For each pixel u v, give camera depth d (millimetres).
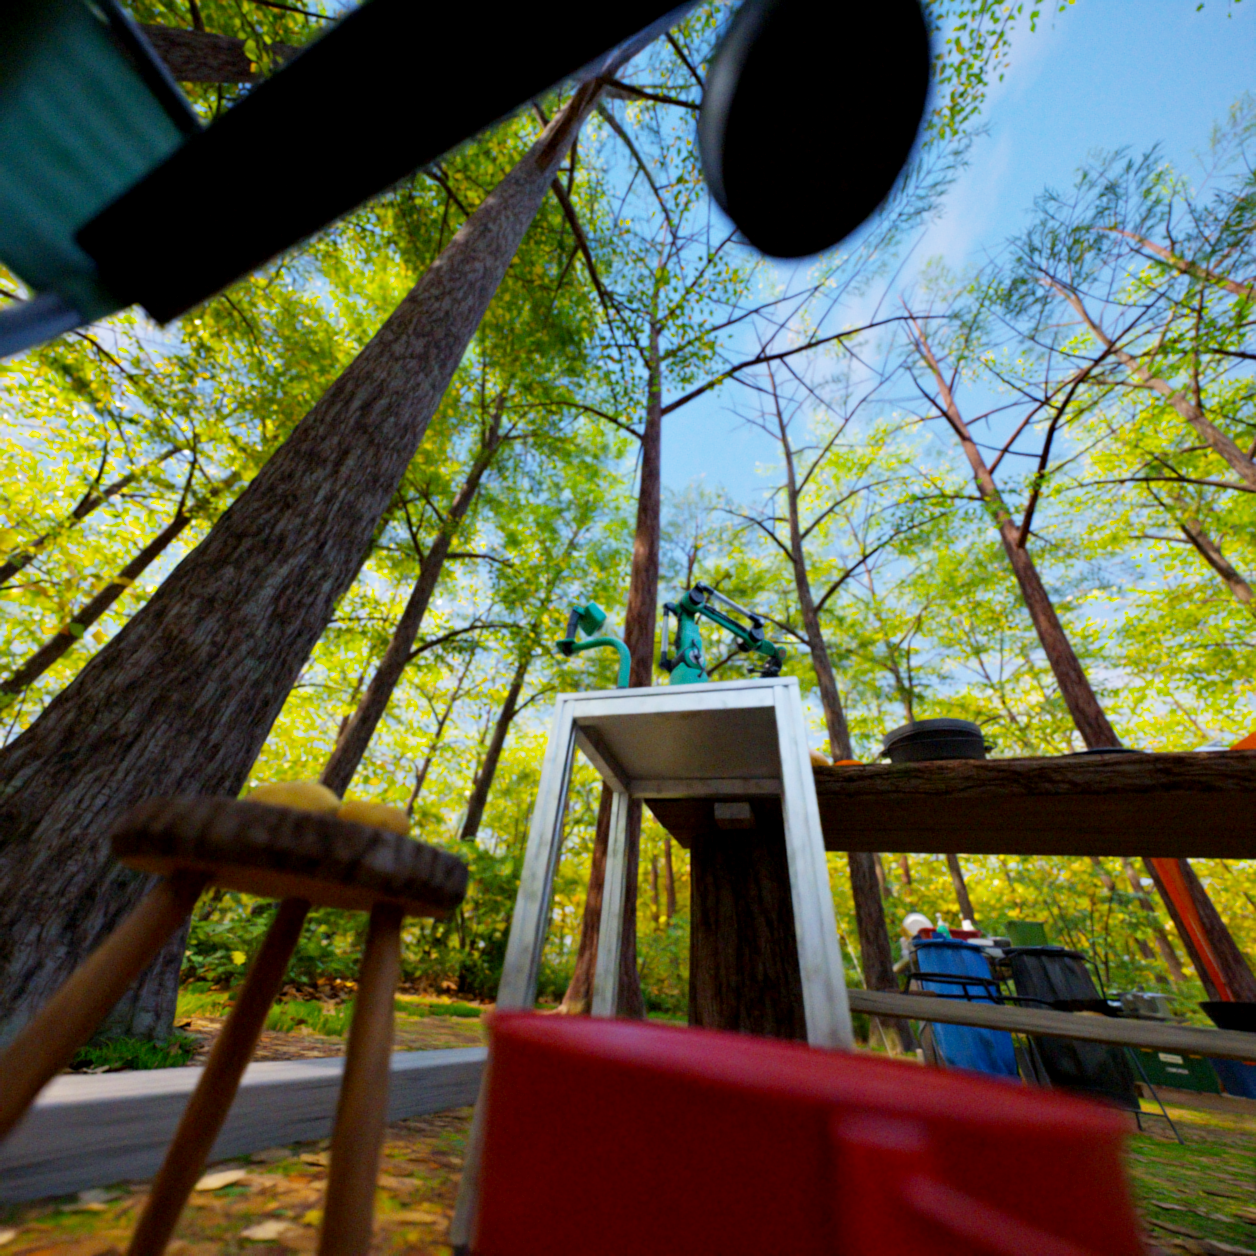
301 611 1801
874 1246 114
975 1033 2433
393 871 380
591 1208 143
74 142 332
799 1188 128
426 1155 829
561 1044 167
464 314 3173
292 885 403
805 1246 123
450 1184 727
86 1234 498
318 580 1903
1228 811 958
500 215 4018
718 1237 128
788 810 681
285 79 224
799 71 166
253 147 244
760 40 162
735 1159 133
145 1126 639
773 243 204
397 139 236
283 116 234
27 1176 543
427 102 225
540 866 742
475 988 6265
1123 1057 2260
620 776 1161
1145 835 1106
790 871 990
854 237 201
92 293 282
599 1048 158
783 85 169
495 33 206
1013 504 8485
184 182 259
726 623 1275
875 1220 116
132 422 11093
